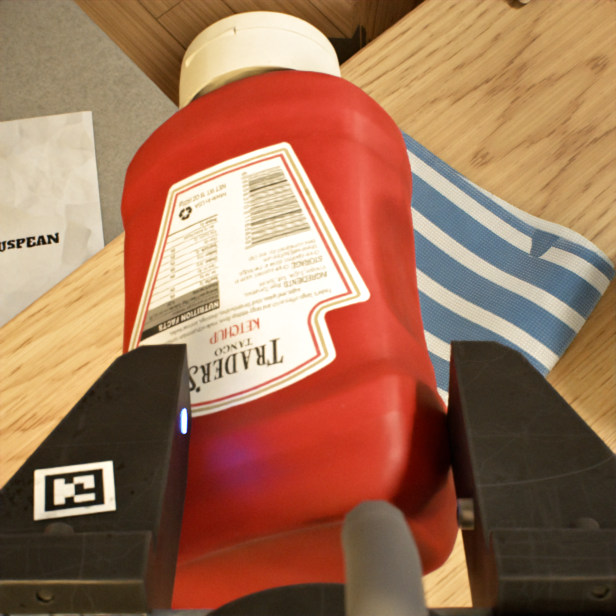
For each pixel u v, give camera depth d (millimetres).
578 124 695
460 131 697
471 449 258
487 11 724
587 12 721
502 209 670
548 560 221
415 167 682
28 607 221
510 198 681
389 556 112
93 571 220
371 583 108
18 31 1051
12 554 224
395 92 708
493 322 640
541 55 712
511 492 247
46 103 1023
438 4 727
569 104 700
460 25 722
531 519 240
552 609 221
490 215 669
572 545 224
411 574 110
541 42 715
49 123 1013
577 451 258
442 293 656
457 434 281
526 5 724
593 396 640
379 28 1255
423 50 717
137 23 1566
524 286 645
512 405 271
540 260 652
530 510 242
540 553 222
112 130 1013
